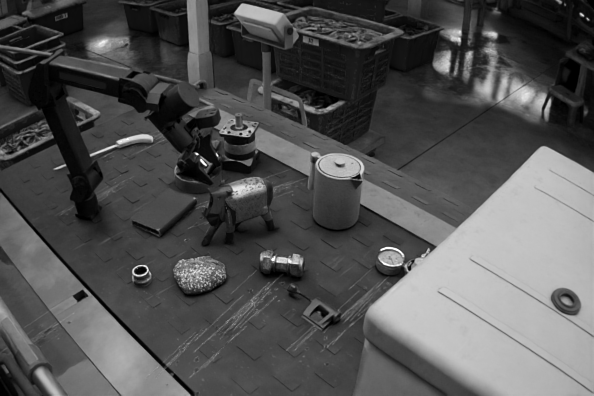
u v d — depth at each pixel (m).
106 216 1.360
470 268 0.628
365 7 3.497
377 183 1.446
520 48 4.634
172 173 1.503
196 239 1.282
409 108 3.419
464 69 4.023
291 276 1.180
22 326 1.078
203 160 1.374
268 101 2.421
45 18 4.652
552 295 0.582
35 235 1.310
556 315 0.562
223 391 0.958
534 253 0.645
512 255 0.644
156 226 1.289
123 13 5.415
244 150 1.451
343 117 2.603
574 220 0.698
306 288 1.151
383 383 0.623
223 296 1.137
